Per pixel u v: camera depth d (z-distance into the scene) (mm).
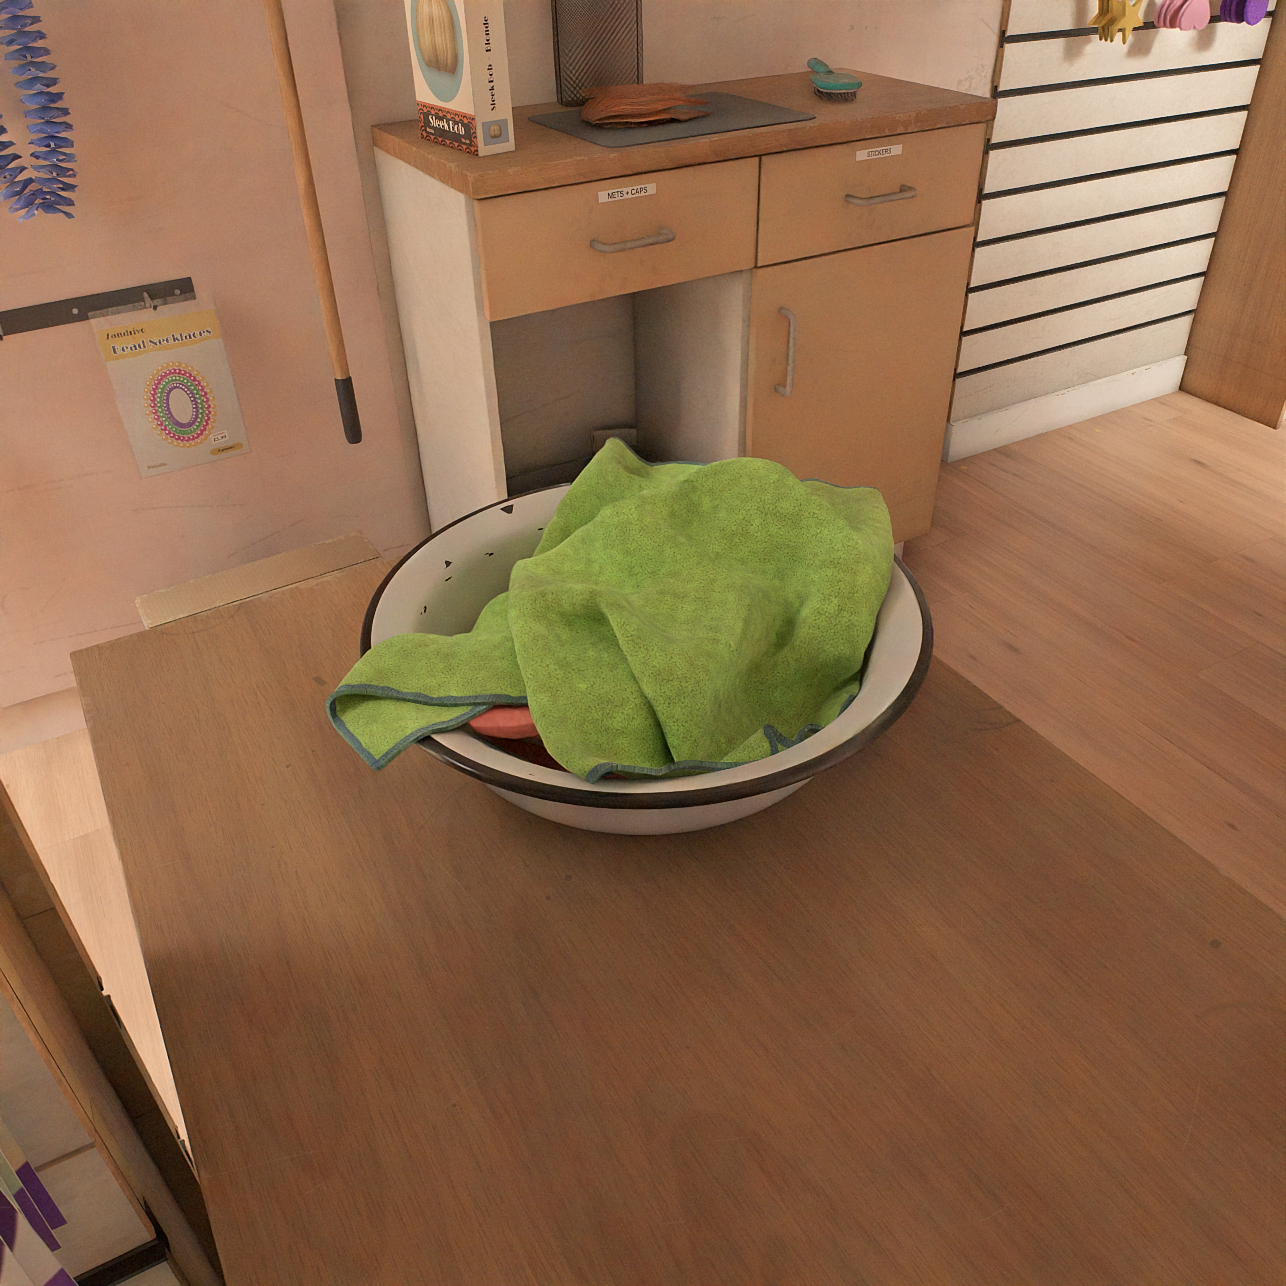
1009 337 2561
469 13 1350
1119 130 2400
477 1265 356
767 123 1572
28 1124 325
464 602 602
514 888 487
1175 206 2620
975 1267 351
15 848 401
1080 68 2255
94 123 1453
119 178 1501
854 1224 364
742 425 1837
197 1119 399
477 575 608
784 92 1791
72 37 1392
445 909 478
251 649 638
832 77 1744
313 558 1765
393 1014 435
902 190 1715
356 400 1841
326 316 1651
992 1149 384
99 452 1674
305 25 1520
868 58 2016
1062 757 548
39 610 1750
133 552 1780
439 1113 400
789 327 1751
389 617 544
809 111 1656
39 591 1735
